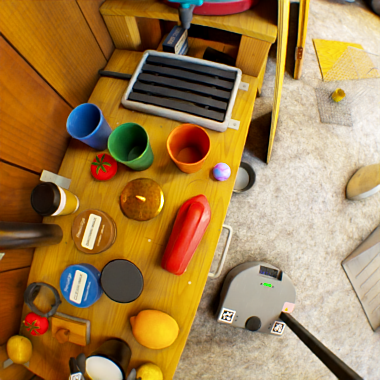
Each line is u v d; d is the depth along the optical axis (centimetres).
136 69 49.3
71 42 37.7
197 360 101.0
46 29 30.2
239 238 112.3
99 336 41.5
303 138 120.7
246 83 50.6
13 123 31.5
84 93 49.1
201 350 102.1
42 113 37.8
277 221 113.1
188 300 42.7
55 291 41.8
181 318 42.0
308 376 95.5
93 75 49.8
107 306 42.8
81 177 47.9
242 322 89.8
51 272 44.3
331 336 99.6
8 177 33.7
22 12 23.8
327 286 105.4
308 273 107.4
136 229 45.6
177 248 36.6
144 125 49.6
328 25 137.6
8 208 35.2
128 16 43.1
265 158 119.3
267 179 117.2
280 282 92.5
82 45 41.4
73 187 47.6
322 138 120.4
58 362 40.1
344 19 139.5
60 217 46.5
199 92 48.4
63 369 39.8
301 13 81.1
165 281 43.5
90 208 46.6
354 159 117.6
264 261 109.7
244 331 103.2
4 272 36.1
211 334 103.6
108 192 47.1
